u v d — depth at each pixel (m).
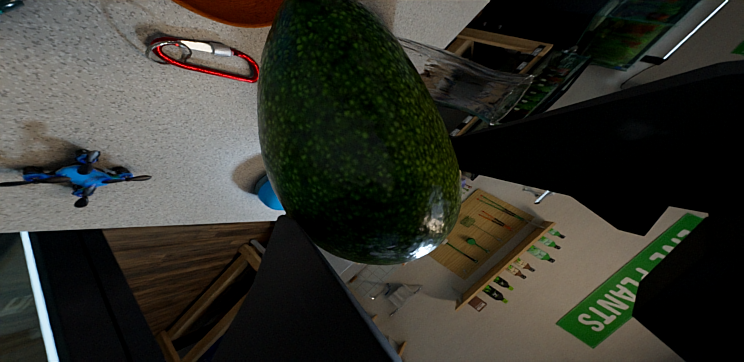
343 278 2.038
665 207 0.064
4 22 0.122
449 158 0.067
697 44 1.642
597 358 1.451
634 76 1.730
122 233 1.132
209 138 0.241
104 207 0.221
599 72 1.818
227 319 1.846
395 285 1.986
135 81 0.172
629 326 1.434
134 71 0.168
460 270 1.823
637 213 0.070
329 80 0.051
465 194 1.958
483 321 1.705
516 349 1.601
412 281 1.945
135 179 0.203
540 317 1.596
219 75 0.200
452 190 0.068
